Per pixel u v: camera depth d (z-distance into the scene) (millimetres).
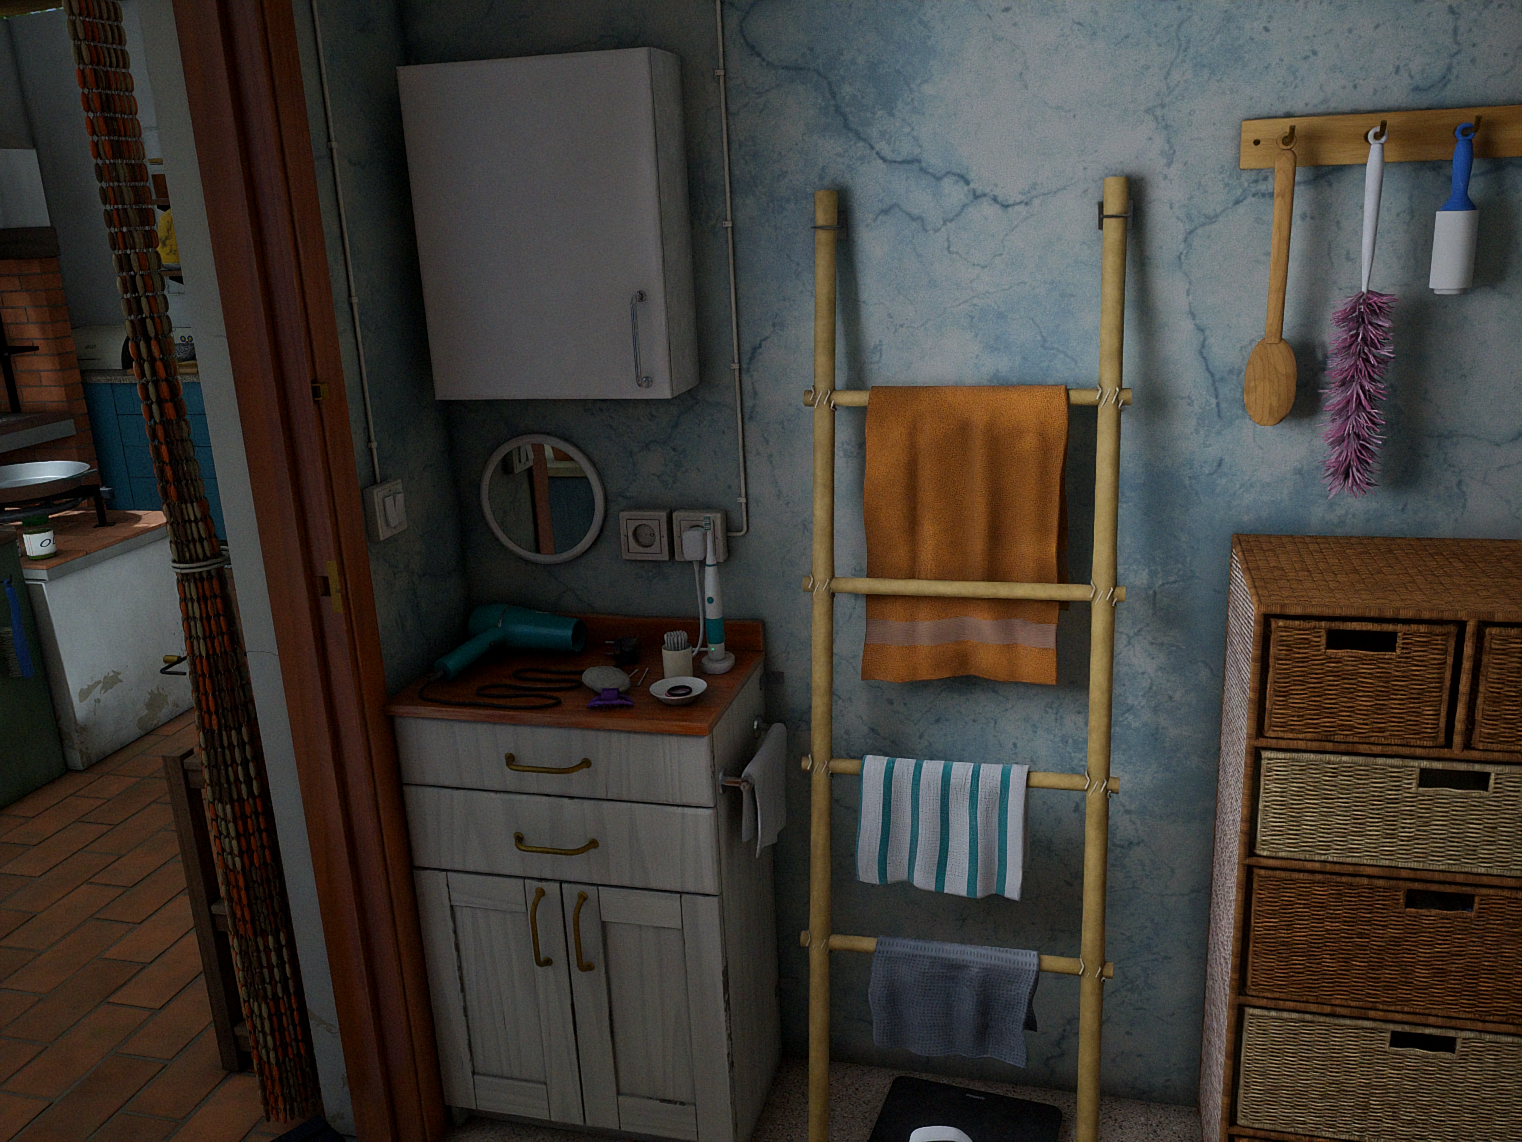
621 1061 2130
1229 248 1834
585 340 1958
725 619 2189
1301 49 1741
